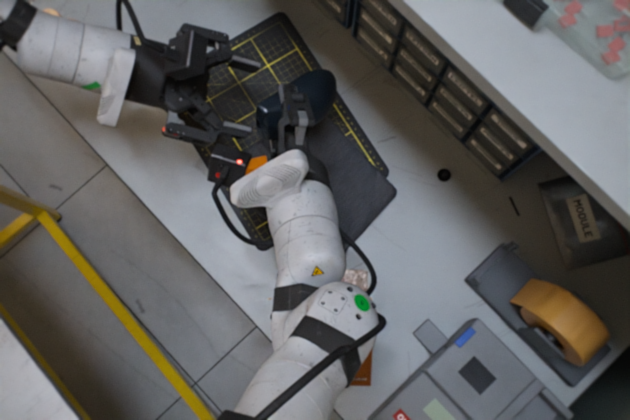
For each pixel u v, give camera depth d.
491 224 0.971
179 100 0.798
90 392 1.771
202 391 1.767
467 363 0.879
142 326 1.797
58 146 1.881
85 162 1.873
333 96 0.878
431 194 0.980
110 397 1.768
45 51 0.721
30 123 1.893
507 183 0.981
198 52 0.728
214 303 1.804
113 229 1.841
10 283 1.821
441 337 0.923
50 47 0.722
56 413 0.930
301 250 0.673
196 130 0.801
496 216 0.973
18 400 0.934
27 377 0.938
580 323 0.821
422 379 0.884
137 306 1.806
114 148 0.998
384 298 0.956
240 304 0.958
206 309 1.802
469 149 0.985
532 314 0.855
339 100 1.002
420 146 0.992
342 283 0.632
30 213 1.675
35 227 1.845
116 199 1.854
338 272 0.685
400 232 0.972
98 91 0.768
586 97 0.513
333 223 0.711
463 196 0.979
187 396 1.635
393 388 0.936
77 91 1.014
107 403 1.765
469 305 0.953
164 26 1.028
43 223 1.710
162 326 1.796
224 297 1.806
